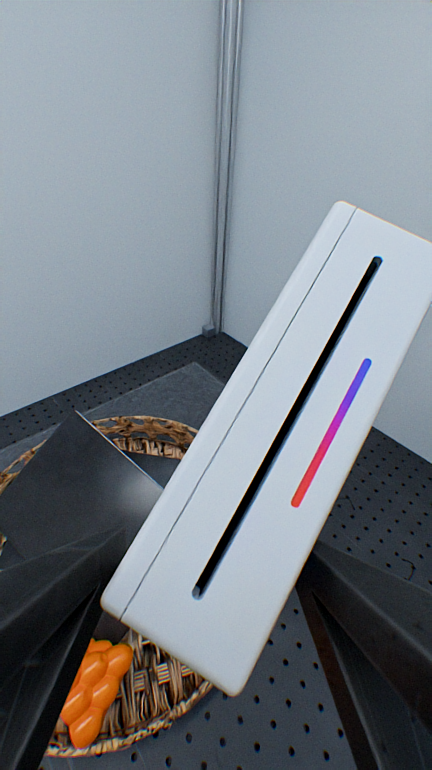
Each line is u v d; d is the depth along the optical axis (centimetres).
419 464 60.0
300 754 32.6
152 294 74.0
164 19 48.6
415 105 41.2
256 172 63.1
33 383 66.8
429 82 39.3
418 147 42.7
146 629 6.7
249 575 6.9
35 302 58.5
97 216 57.4
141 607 6.8
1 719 5.4
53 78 44.3
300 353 7.9
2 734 5.3
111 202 57.7
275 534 7.1
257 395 7.7
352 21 42.5
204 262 78.8
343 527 51.3
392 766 5.0
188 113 58.0
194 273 78.7
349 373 7.8
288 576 6.9
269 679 37.7
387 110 43.5
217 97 59.4
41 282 57.3
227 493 7.3
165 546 7.0
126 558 7.1
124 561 7.0
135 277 68.8
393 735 5.4
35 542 38.1
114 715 33.2
